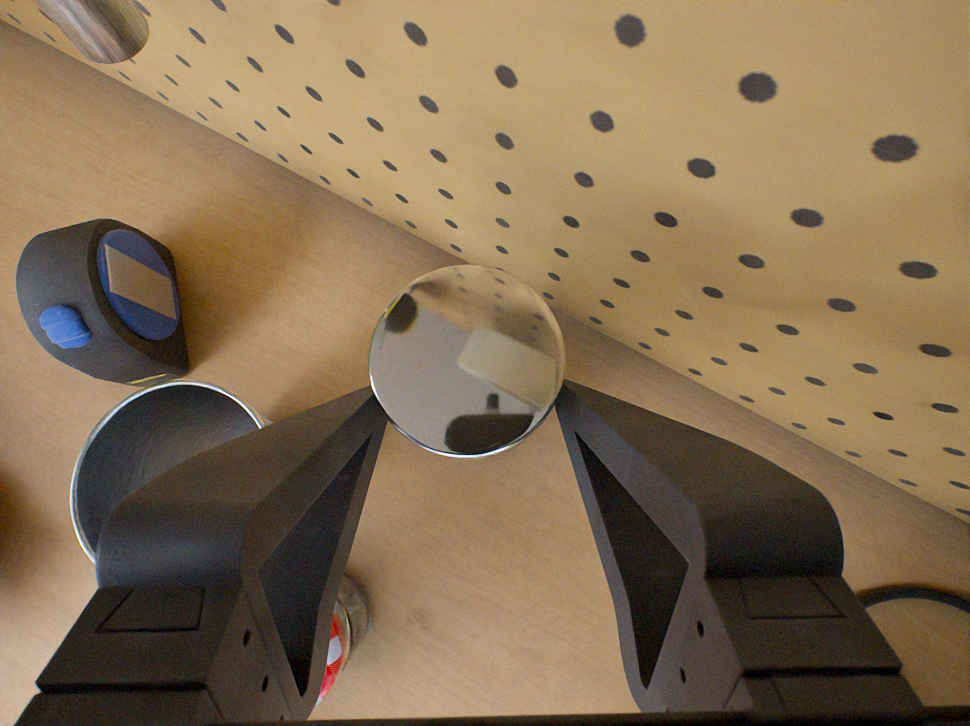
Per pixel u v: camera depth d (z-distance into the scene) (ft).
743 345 0.624
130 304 0.760
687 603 0.249
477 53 0.403
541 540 0.835
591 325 0.839
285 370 0.899
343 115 0.616
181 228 0.954
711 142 0.363
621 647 0.347
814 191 0.356
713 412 0.867
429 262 0.930
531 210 0.590
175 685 0.197
